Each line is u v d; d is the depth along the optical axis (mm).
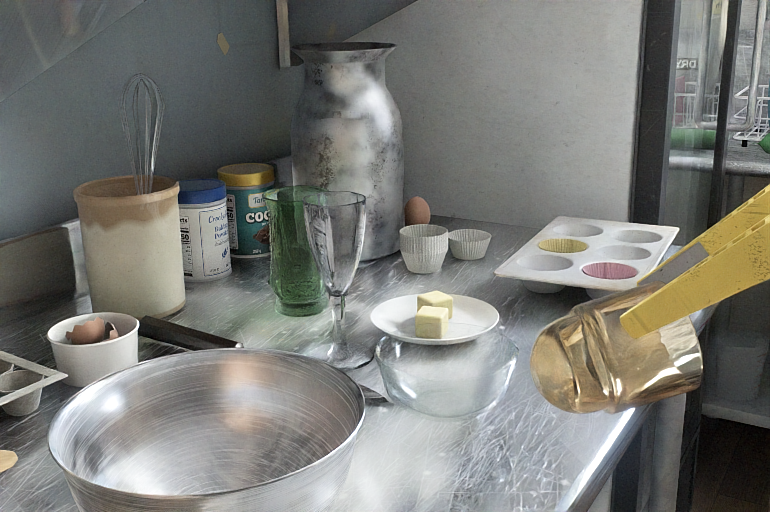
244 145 1515
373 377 931
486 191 1576
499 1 1469
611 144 1439
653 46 1364
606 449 787
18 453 796
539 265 1208
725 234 589
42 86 1148
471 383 913
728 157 2078
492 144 1546
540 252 1215
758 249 495
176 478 722
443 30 1534
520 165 1530
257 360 748
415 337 1014
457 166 1592
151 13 1292
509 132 1523
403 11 1563
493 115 1530
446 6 1519
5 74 992
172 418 740
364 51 1207
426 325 1006
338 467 607
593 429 816
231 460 739
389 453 783
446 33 1533
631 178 1449
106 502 562
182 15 1346
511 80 1496
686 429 1944
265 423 749
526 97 1491
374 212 1271
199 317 1106
